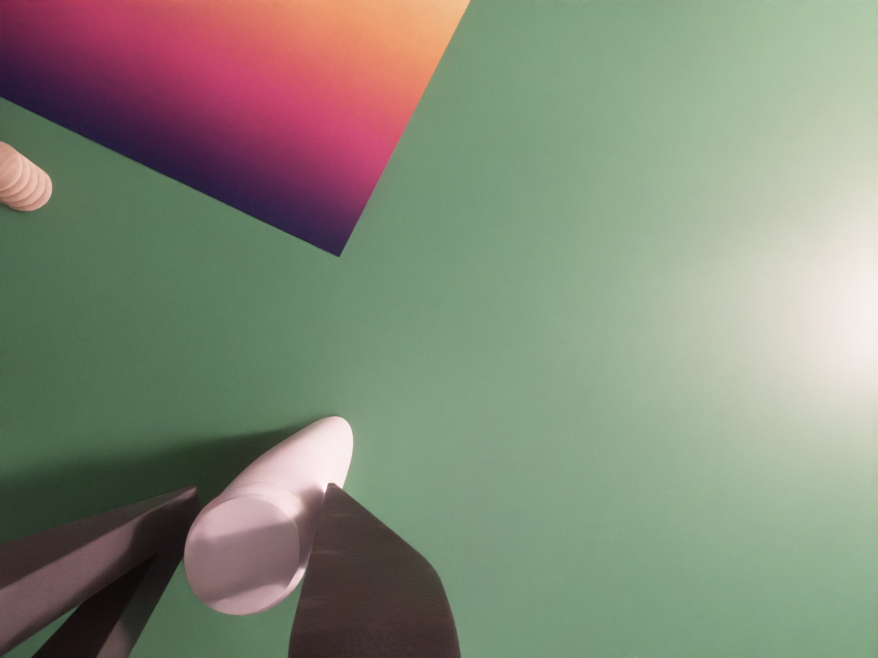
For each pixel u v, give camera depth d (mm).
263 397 247
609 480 261
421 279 264
